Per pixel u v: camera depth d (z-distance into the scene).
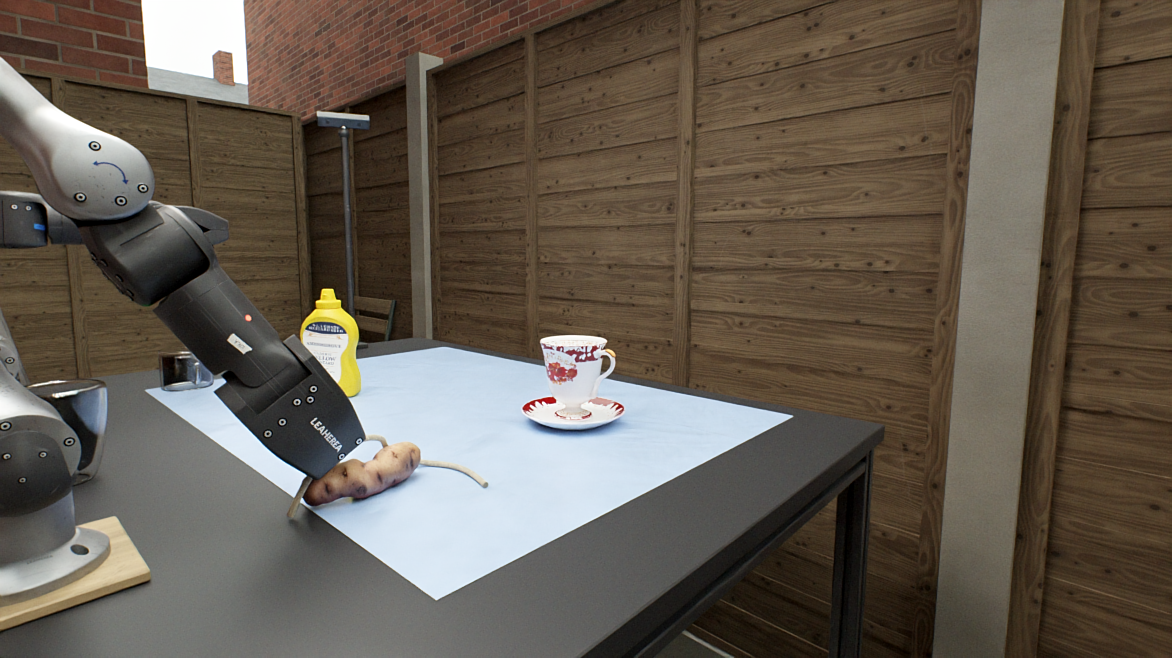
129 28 2.438
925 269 1.051
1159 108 0.830
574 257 1.685
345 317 1.010
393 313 2.416
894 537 1.123
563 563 0.485
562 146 1.689
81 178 0.435
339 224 2.808
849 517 0.882
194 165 2.518
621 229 1.555
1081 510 0.923
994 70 0.926
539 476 0.669
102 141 0.445
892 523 1.125
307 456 0.543
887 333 1.108
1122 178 0.862
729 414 0.923
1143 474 0.868
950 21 0.996
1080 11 0.869
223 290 0.511
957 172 0.994
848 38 1.118
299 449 0.537
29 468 0.403
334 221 2.846
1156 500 0.861
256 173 2.707
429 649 0.380
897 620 1.132
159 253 0.480
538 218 1.785
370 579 0.461
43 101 0.432
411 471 0.652
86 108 2.265
